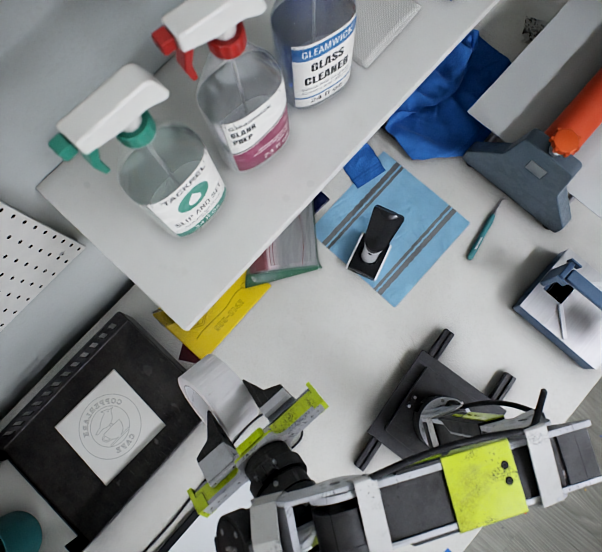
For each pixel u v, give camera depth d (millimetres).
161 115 683
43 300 886
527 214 1109
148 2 599
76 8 527
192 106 685
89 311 1062
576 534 1823
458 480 527
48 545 995
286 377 1049
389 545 501
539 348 1056
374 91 687
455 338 1061
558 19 1065
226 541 529
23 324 890
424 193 1118
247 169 652
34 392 1048
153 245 650
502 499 529
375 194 1119
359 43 694
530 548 1816
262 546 495
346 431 1029
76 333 1089
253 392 667
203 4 410
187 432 1028
